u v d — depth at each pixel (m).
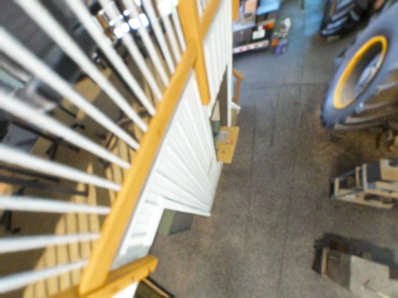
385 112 1.753
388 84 1.546
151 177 0.732
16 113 0.416
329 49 3.564
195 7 0.637
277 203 2.815
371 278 1.473
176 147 0.971
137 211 0.683
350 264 1.595
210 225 3.216
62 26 0.351
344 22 3.120
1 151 0.234
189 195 1.482
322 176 2.651
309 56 3.748
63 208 0.351
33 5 0.225
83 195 0.859
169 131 0.800
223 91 2.139
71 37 0.376
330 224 2.351
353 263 1.580
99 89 1.588
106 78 1.634
